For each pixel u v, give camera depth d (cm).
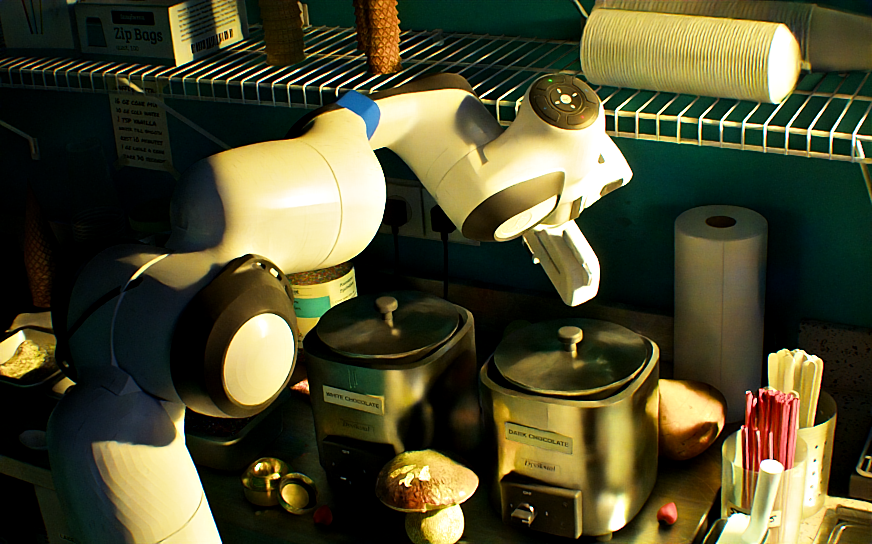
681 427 163.4
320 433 165.7
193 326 88.4
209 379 88.2
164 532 93.8
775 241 177.6
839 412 174.0
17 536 275.2
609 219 189.0
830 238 173.3
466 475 150.6
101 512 91.6
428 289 207.0
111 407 91.3
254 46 206.7
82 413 91.0
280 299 92.3
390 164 203.6
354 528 159.3
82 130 233.5
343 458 162.6
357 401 158.8
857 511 150.7
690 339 171.3
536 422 147.0
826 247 174.2
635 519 156.2
